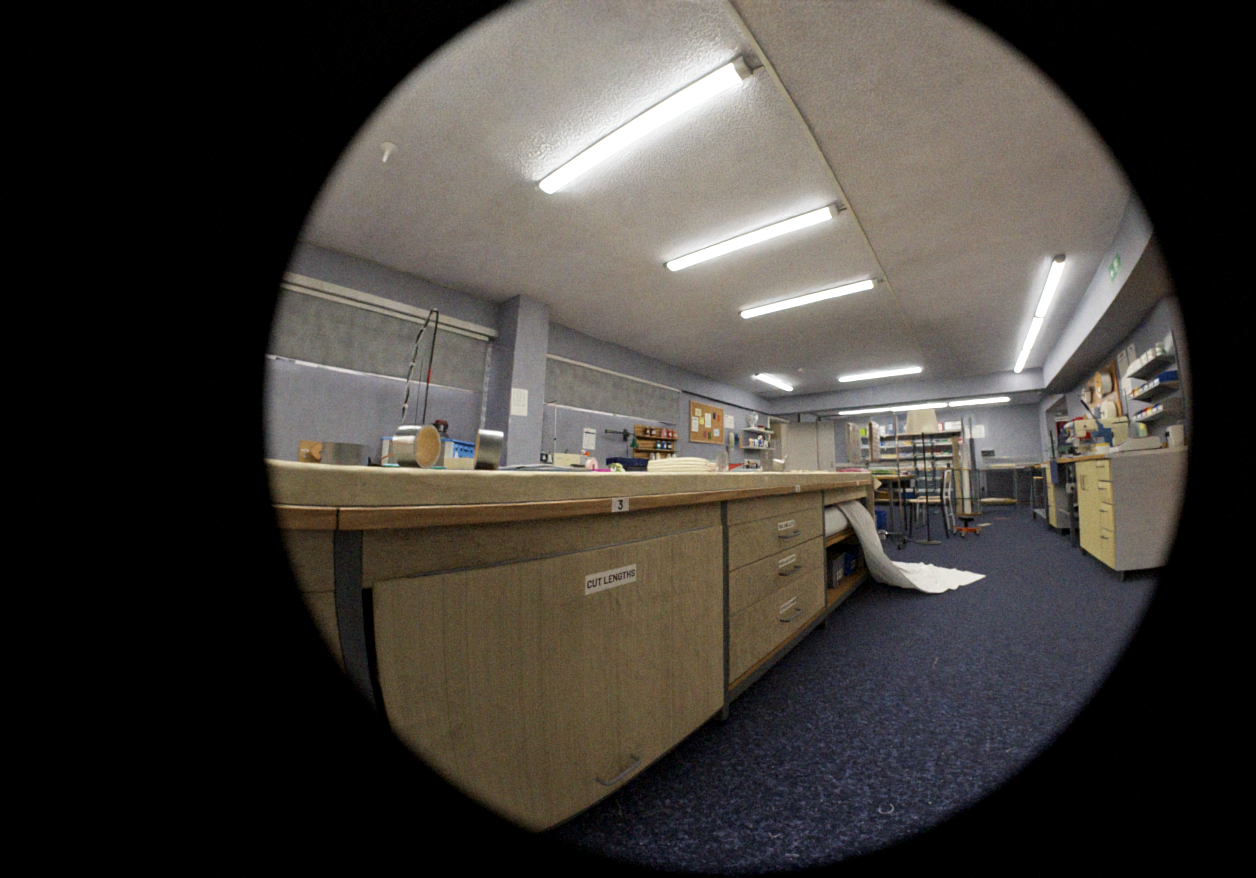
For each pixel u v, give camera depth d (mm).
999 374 5950
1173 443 2227
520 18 1107
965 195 2084
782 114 1616
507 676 654
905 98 1498
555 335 3942
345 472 484
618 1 1105
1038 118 1489
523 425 3219
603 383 4450
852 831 742
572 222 2356
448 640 582
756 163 1914
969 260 2780
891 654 1712
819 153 1820
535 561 736
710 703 1139
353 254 2447
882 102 1529
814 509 2038
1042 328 4081
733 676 1286
